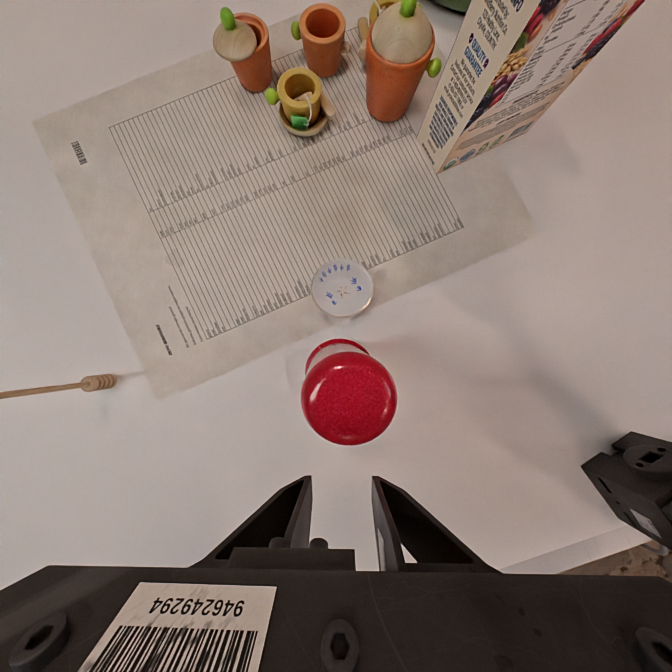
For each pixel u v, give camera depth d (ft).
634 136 1.015
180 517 0.923
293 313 0.965
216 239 0.977
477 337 0.967
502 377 0.960
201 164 0.992
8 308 0.957
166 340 0.955
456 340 0.966
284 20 1.026
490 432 0.949
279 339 0.959
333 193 0.991
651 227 0.996
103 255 0.970
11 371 0.945
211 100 1.006
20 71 1.006
